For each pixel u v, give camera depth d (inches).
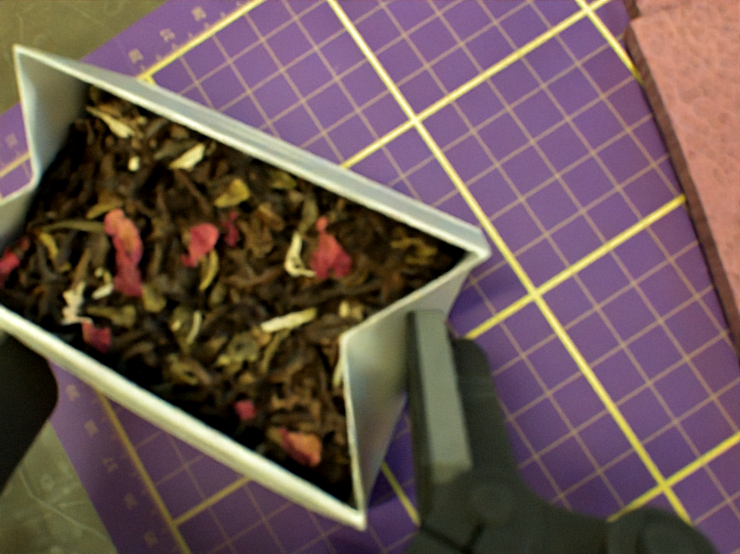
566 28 5.03
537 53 5.03
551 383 4.69
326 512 3.48
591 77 4.96
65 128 4.43
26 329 3.68
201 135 4.57
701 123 4.54
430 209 4.69
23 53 4.00
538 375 4.71
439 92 5.07
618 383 4.64
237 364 4.30
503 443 3.04
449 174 4.98
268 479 3.49
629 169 4.83
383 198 3.99
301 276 4.41
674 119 4.54
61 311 4.30
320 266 4.19
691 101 4.57
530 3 5.09
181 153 4.49
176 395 4.02
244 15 5.35
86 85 4.70
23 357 4.03
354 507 4.70
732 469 4.48
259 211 4.33
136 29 5.44
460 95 5.05
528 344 4.75
